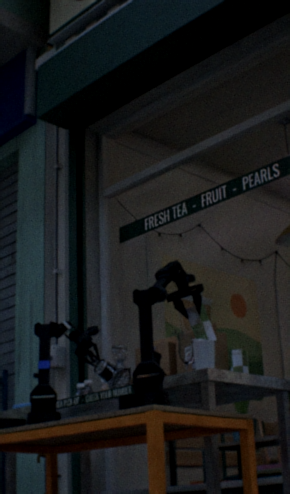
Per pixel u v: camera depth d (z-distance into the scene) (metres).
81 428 2.286
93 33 4.264
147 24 3.912
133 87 4.231
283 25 3.708
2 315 5.054
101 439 2.828
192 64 3.968
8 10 5.022
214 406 2.643
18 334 4.685
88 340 3.222
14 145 5.214
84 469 3.702
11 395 4.783
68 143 4.733
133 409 2.153
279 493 3.161
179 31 3.744
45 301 4.549
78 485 3.871
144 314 2.525
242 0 3.519
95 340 4.224
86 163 4.562
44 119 4.526
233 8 3.577
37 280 4.657
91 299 4.288
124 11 4.091
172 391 2.830
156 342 3.440
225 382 2.692
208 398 2.636
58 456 4.156
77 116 4.511
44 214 4.762
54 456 3.024
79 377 4.128
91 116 4.503
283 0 3.523
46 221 4.722
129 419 2.157
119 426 2.178
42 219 4.760
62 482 4.084
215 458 2.573
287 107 3.626
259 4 3.551
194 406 3.245
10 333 4.932
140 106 4.424
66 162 4.703
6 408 4.582
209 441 2.588
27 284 4.728
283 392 2.957
